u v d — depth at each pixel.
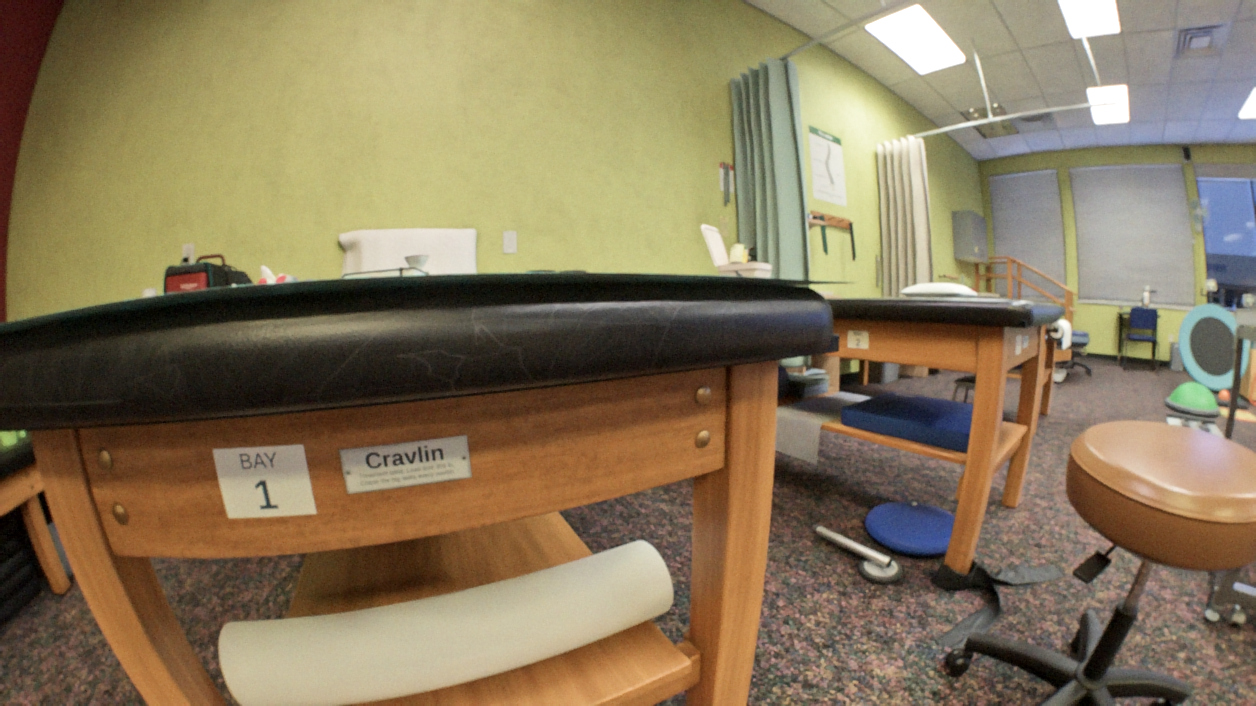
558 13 2.048
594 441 0.331
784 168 2.416
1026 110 3.453
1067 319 4.052
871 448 1.962
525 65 2.005
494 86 1.941
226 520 0.194
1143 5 0.890
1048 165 4.443
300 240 1.570
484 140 1.957
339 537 0.237
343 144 1.612
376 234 1.680
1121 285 3.686
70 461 0.110
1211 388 1.467
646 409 0.352
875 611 0.833
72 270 0.822
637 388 0.346
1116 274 3.745
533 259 2.155
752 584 0.435
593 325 0.239
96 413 0.099
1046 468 1.385
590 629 0.421
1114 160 3.375
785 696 0.632
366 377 0.180
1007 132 4.261
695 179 2.619
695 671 0.453
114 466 0.141
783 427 1.506
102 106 0.749
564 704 0.356
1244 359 1.130
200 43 1.054
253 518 0.205
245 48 1.225
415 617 0.355
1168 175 2.554
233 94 1.256
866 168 3.624
